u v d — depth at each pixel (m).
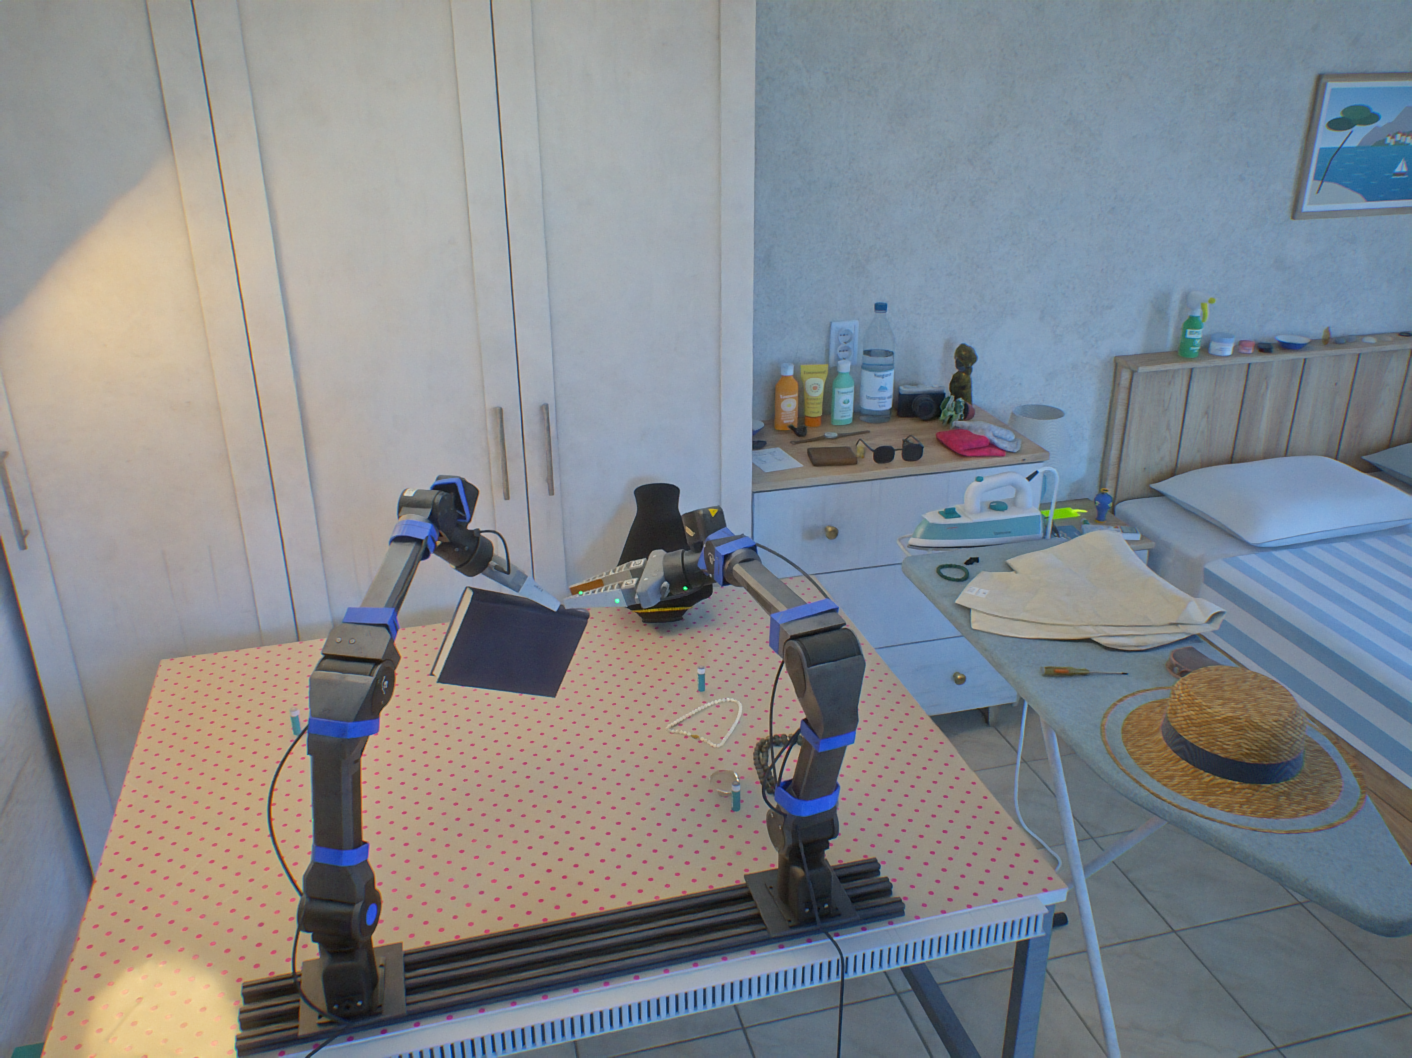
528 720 2.100
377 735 2.057
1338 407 3.688
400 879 1.715
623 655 2.312
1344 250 3.532
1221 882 2.756
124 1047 1.438
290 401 2.281
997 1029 2.359
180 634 2.410
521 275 2.307
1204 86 3.201
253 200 2.126
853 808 1.866
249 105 2.066
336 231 2.192
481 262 2.277
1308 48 3.241
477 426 2.410
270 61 2.055
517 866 1.741
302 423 2.312
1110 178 3.231
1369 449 3.790
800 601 1.506
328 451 2.347
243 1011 1.465
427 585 2.515
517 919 1.639
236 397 2.251
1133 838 2.018
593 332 2.399
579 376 2.427
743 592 2.562
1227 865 2.811
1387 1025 2.367
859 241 3.105
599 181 2.286
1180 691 1.703
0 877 2.131
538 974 1.519
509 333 2.345
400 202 2.203
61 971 2.390
